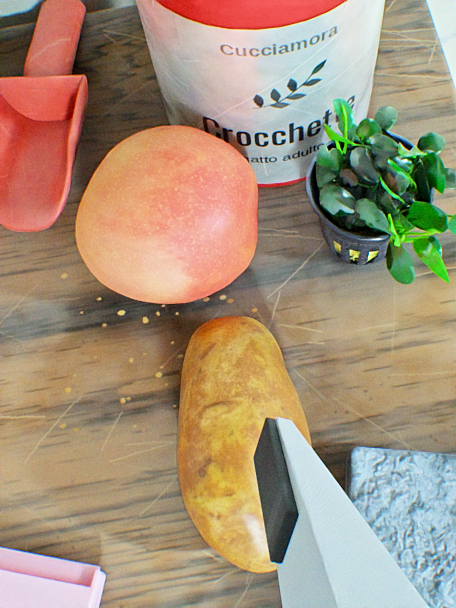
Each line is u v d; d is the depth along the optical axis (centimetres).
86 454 33.1
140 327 35.1
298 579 10.2
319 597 9.2
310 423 32.9
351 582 9.1
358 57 30.7
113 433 33.3
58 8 40.5
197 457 27.4
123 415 33.6
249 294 35.3
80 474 32.8
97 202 29.9
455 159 37.2
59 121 39.5
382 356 33.8
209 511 27.0
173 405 33.6
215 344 29.7
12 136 38.1
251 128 32.4
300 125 32.6
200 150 30.0
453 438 32.2
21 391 34.4
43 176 37.2
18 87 37.7
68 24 39.9
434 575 27.3
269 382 28.9
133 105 39.8
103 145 39.0
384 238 30.4
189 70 30.1
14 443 33.5
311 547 10.0
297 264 35.7
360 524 10.7
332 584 8.9
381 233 31.5
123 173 29.6
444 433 32.3
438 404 32.8
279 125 32.2
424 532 27.9
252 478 26.9
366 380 33.4
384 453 29.0
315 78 29.9
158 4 27.5
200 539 31.4
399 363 33.6
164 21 28.2
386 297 34.8
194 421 28.0
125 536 31.7
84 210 30.4
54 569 30.6
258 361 29.3
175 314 35.2
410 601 9.1
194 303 35.4
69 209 37.8
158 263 29.4
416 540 27.8
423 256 28.1
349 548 9.9
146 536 31.6
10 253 37.1
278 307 35.0
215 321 31.4
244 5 25.2
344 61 30.0
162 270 29.6
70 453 33.1
